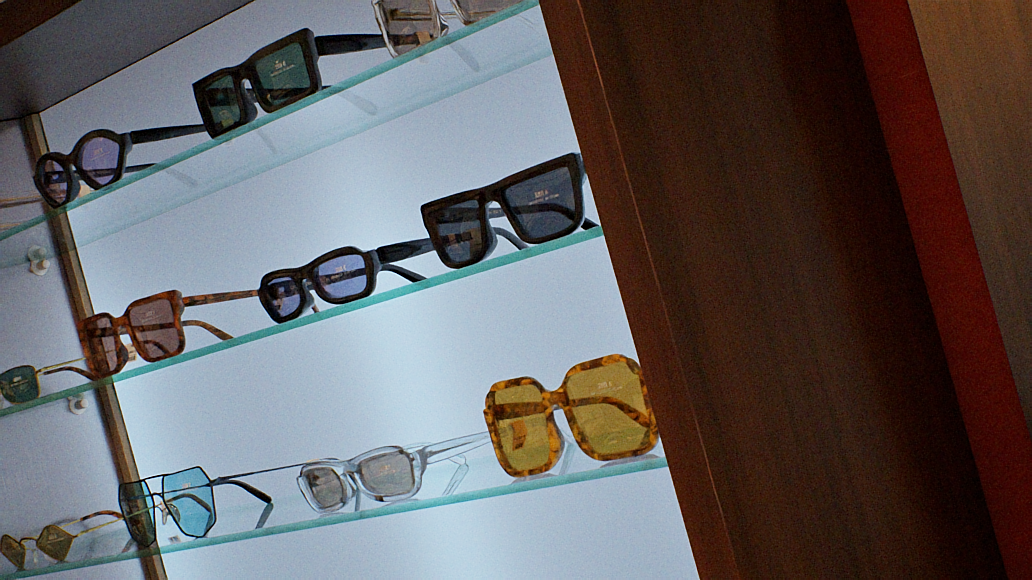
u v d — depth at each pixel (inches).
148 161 68.20
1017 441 47.31
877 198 47.67
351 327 62.05
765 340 43.98
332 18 59.89
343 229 61.42
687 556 53.67
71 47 61.89
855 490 45.03
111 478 72.23
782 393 44.01
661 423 42.73
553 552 57.43
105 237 71.00
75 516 70.98
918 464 46.74
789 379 44.26
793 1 46.98
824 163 46.58
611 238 42.74
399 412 61.17
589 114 42.51
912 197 48.11
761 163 45.06
